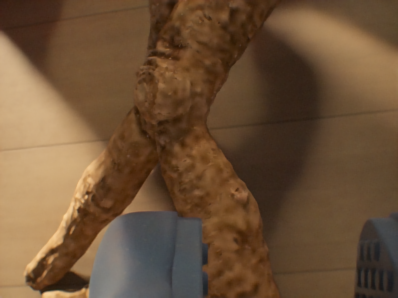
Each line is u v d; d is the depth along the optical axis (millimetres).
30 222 239
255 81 234
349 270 211
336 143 222
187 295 90
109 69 248
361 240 117
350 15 232
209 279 191
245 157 228
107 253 103
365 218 214
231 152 229
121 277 97
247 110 232
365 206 215
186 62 190
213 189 190
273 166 225
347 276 210
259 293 192
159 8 206
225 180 192
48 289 231
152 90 187
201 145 192
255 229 193
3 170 247
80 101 247
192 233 106
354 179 218
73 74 251
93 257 231
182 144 192
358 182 217
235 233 190
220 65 193
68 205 238
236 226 190
